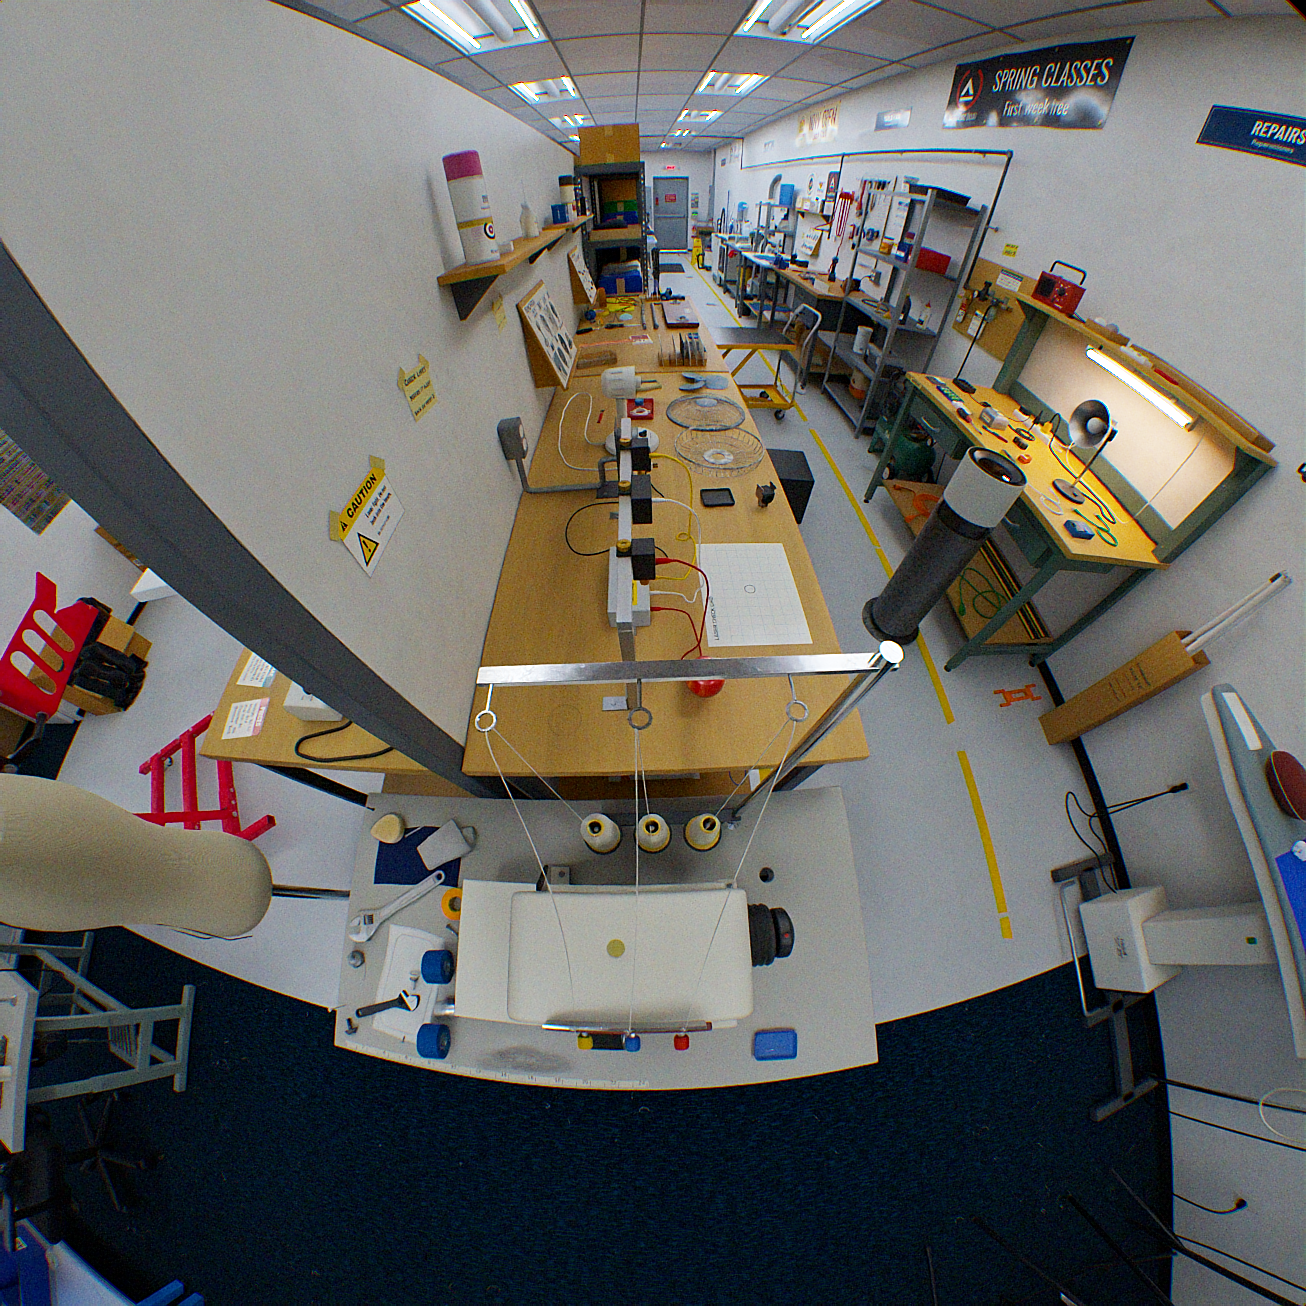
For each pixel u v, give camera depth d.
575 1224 0.733
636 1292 0.587
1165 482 0.940
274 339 0.263
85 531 1.739
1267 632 0.627
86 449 0.130
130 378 0.147
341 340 0.354
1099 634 1.352
